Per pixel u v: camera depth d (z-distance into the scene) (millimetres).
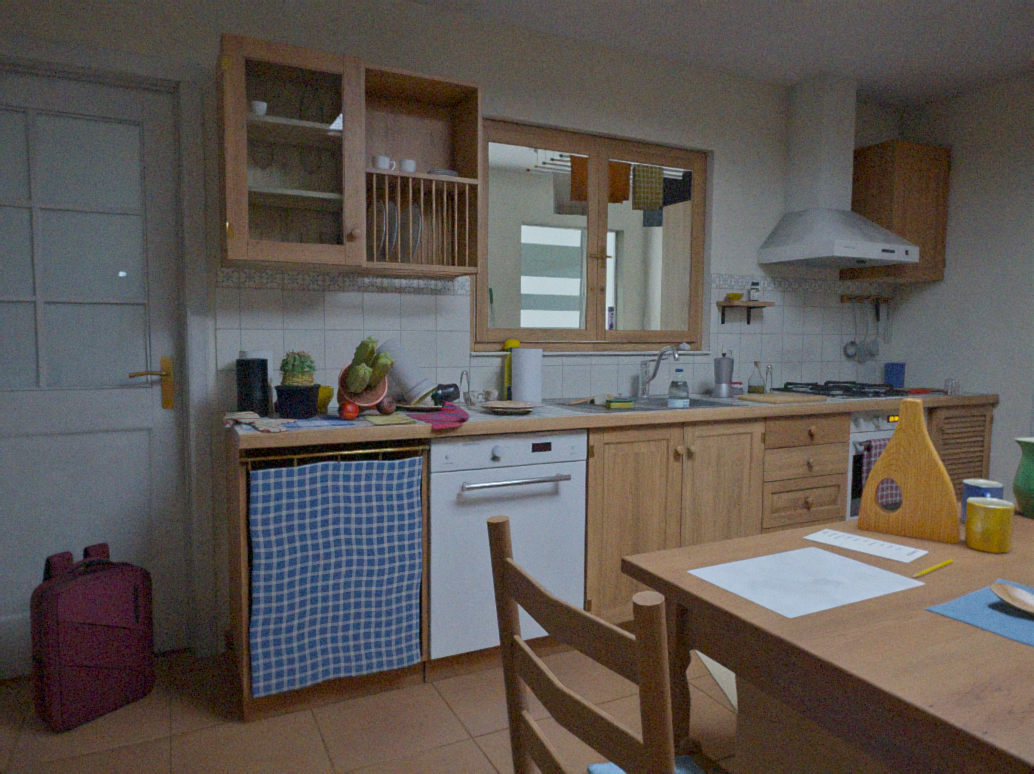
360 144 2395
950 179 3801
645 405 2900
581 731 861
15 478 2362
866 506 1570
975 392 3714
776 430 2952
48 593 2056
